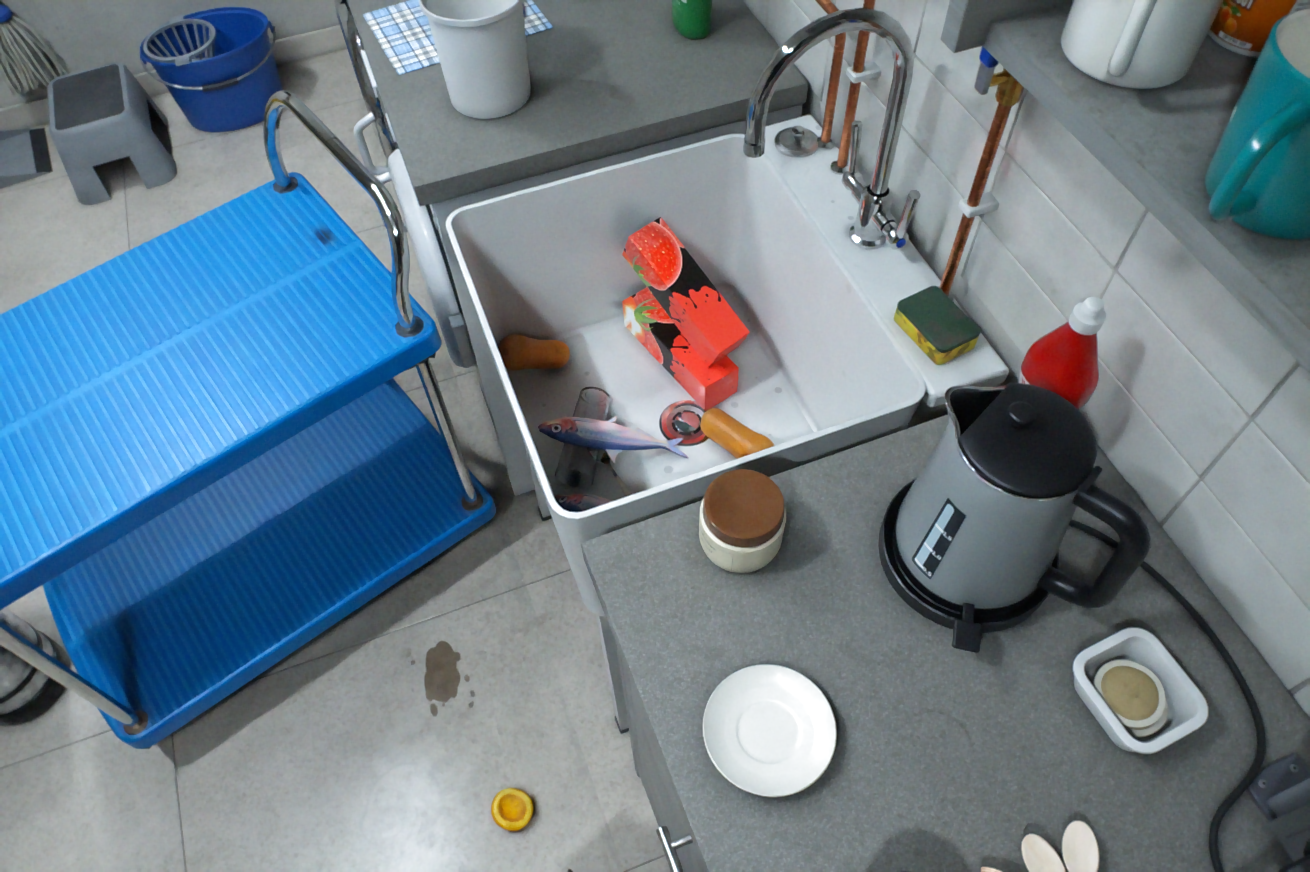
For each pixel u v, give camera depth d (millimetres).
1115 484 1025
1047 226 1032
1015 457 785
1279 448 823
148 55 2639
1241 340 827
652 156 1416
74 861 1671
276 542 1818
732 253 1615
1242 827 821
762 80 1022
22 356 1414
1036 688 899
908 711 890
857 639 932
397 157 1746
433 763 1759
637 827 1686
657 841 1672
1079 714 883
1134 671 876
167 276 1501
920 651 923
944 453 837
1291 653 883
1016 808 837
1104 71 554
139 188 2714
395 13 1582
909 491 943
